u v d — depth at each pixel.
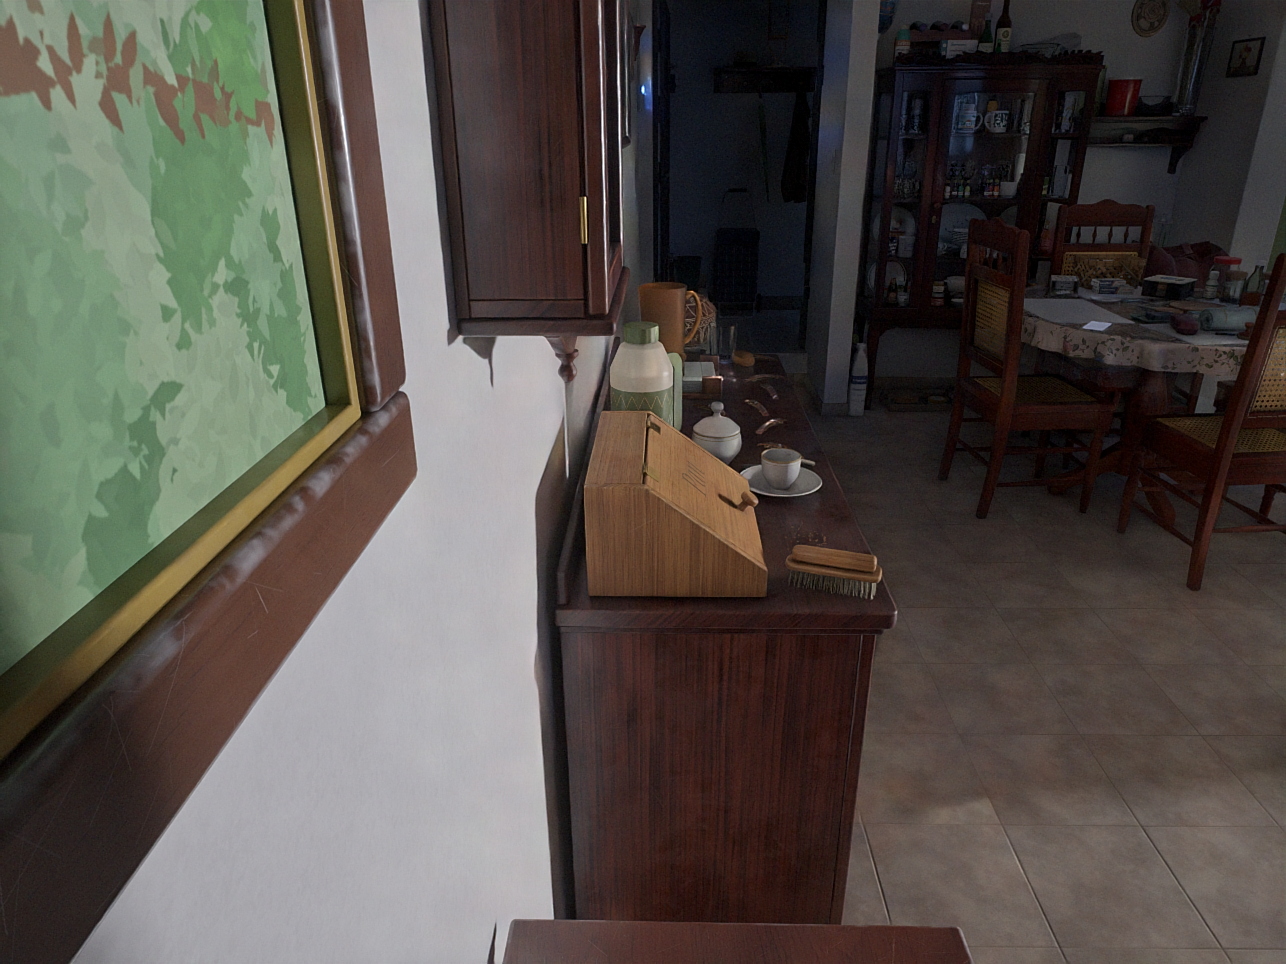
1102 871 1.737
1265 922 1.617
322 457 0.332
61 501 0.205
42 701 0.183
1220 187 4.084
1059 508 3.371
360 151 0.350
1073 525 3.228
